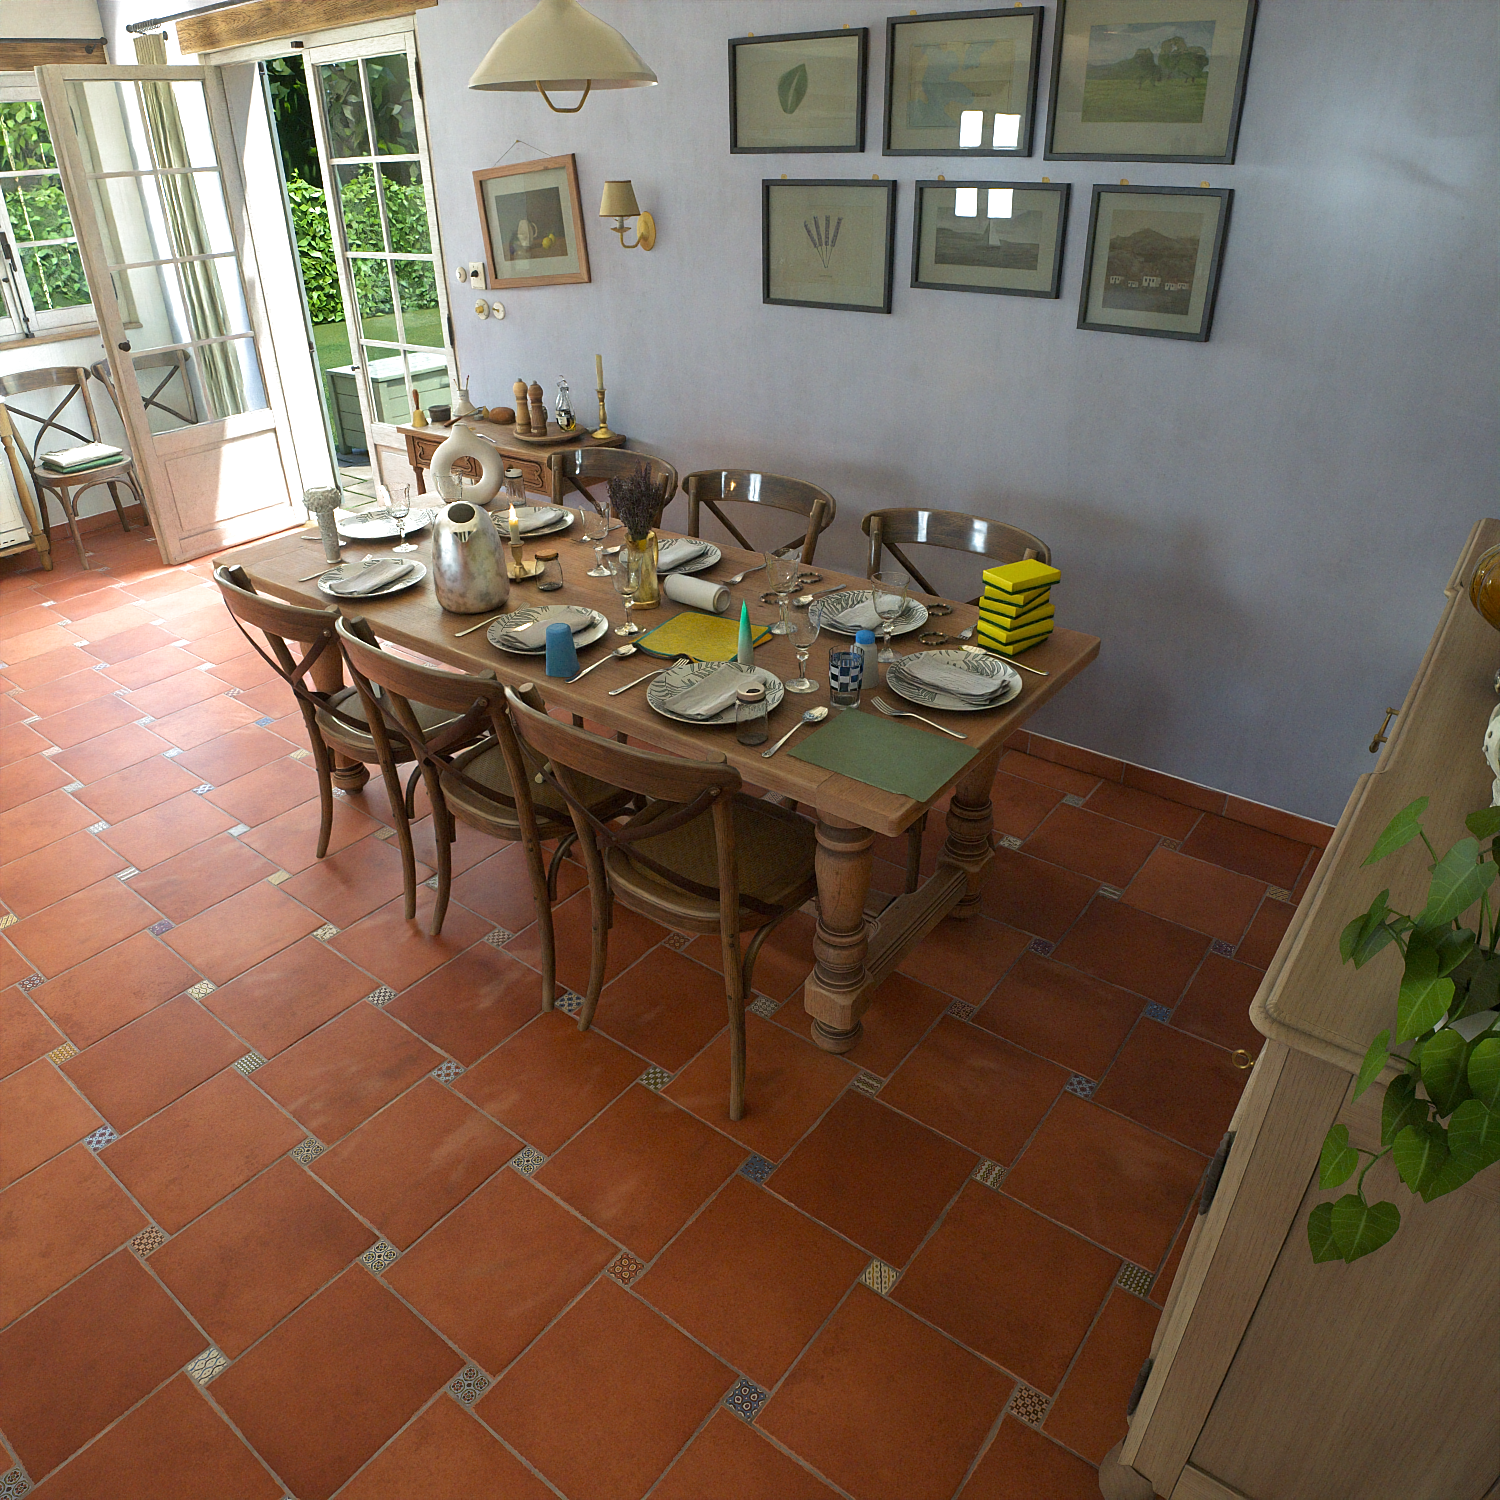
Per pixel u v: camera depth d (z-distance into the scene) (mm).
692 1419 1627
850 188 2988
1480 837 895
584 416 4020
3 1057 2297
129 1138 2107
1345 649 2687
